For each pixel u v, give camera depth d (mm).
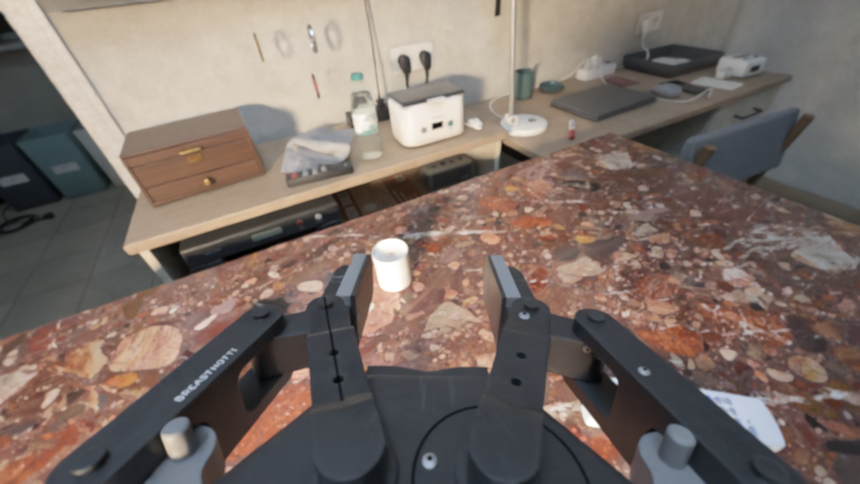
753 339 455
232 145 859
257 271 636
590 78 1536
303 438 70
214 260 875
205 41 940
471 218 710
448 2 1171
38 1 736
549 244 630
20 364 517
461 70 1326
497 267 139
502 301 119
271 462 65
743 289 518
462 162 1184
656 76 1502
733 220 641
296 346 107
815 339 448
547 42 1433
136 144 808
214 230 878
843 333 452
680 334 469
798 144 1851
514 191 775
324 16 1032
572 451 67
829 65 1658
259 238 893
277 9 973
